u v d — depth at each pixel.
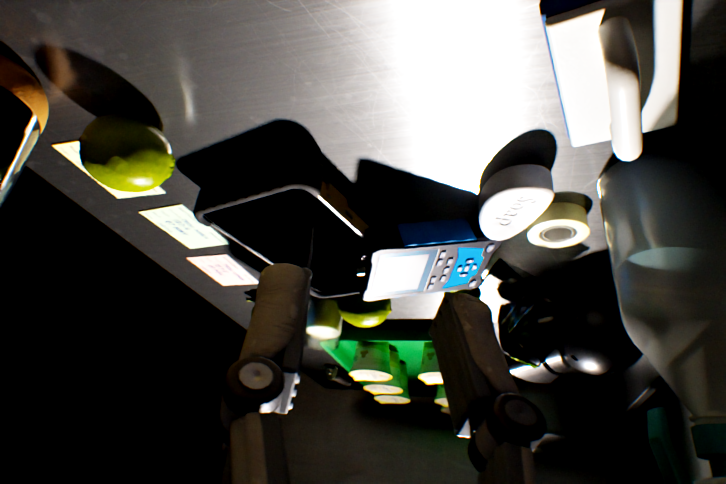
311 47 0.337
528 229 0.485
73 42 0.352
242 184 0.450
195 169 0.476
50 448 6.456
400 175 0.454
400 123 0.394
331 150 0.432
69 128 0.438
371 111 0.385
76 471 6.824
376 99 0.374
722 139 0.377
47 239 2.803
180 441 7.936
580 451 1.211
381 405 1.391
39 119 0.382
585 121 0.341
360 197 0.492
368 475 1.311
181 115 0.410
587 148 0.400
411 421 1.349
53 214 2.533
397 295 0.521
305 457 1.376
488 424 0.109
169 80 0.376
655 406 0.973
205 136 0.431
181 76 0.371
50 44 0.356
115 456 6.666
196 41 0.341
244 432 0.092
